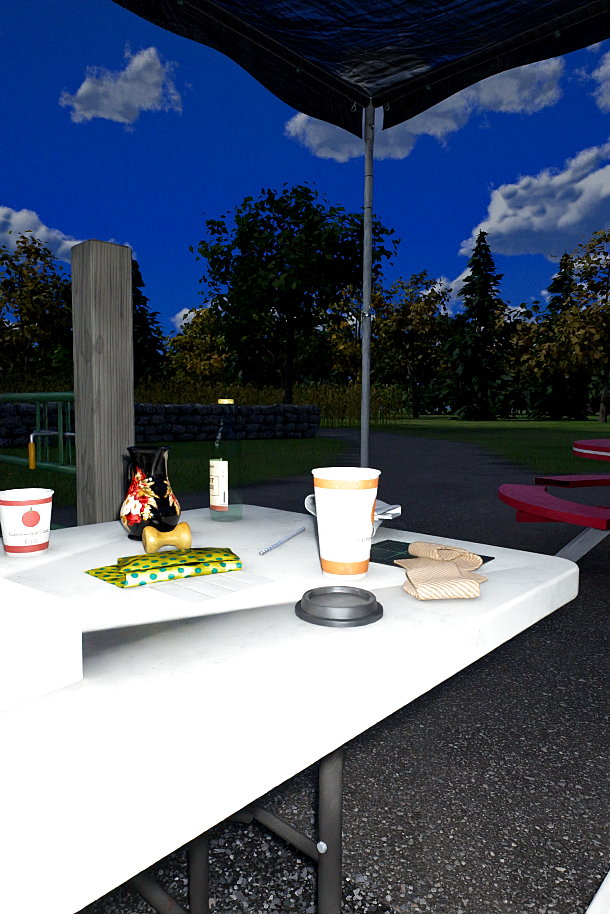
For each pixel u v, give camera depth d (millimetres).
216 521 1149
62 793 338
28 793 338
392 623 609
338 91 2747
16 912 286
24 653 441
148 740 393
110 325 1835
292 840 876
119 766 364
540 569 818
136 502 966
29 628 443
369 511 760
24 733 400
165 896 1140
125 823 327
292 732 421
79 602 668
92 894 315
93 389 1816
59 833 307
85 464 1875
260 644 553
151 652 533
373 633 582
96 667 502
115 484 1880
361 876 1233
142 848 336
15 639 435
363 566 769
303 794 1505
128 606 656
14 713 426
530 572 803
